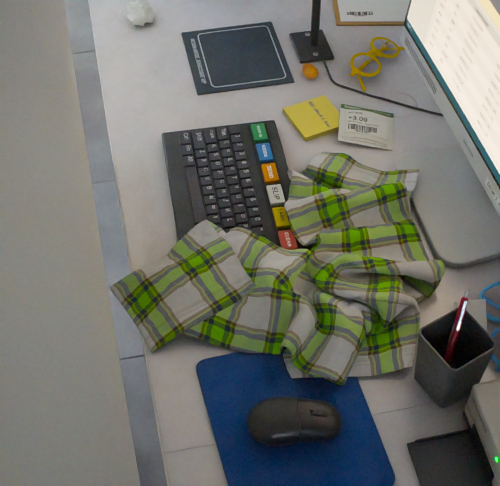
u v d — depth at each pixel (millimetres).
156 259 1330
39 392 119
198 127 1507
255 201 1369
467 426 1153
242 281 1263
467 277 1307
